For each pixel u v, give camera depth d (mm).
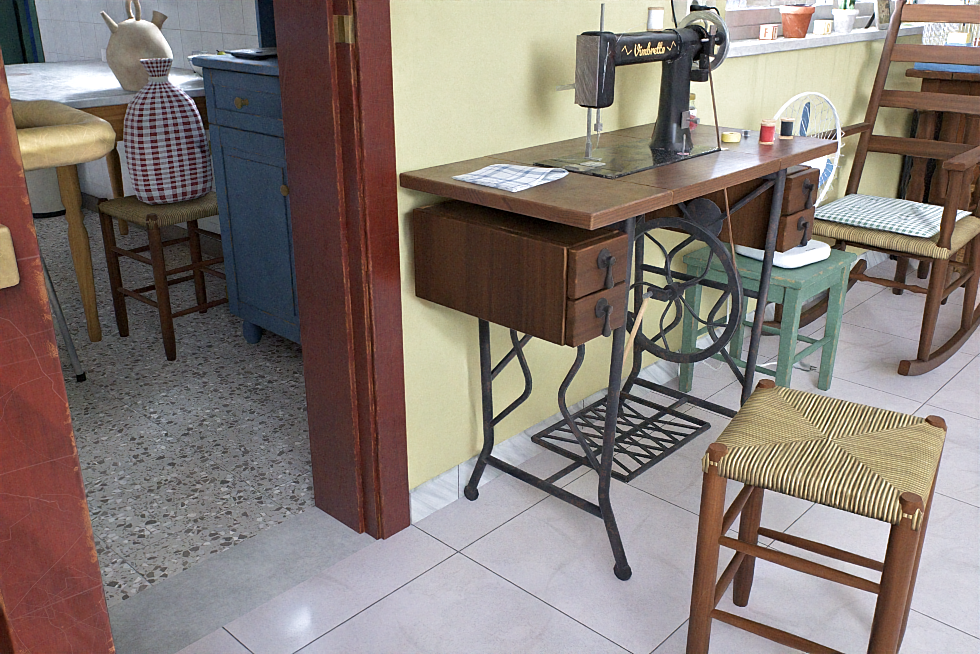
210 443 2242
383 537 1853
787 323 2230
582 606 1662
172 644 1568
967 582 1727
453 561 1790
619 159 1718
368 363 1713
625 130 2064
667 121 1812
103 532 1884
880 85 2899
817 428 1374
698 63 1859
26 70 3382
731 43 2445
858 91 3086
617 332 1568
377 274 1657
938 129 3549
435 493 1938
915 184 3127
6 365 304
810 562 1281
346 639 1580
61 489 330
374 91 1547
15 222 295
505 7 1744
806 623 1618
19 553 324
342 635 1589
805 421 1393
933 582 1727
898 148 2880
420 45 1612
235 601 1676
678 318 2145
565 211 1375
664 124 1816
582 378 2269
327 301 1728
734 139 1914
